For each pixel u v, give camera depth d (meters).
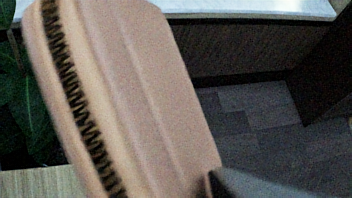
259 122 1.583
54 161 1.043
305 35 1.368
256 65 1.527
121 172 0.069
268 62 1.528
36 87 0.649
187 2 1.013
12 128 0.844
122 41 0.080
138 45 0.092
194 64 1.378
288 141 1.565
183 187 0.085
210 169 0.120
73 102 0.079
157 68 0.101
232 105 1.598
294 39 1.379
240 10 1.067
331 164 1.554
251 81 1.681
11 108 0.612
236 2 1.075
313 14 1.183
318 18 1.271
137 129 0.072
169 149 0.087
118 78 0.072
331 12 1.215
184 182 0.088
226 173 0.090
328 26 1.336
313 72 1.523
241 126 1.546
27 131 0.624
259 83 1.717
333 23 1.324
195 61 1.357
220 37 1.234
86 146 0.077
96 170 0.077
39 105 0.636
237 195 0.065
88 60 0.068
